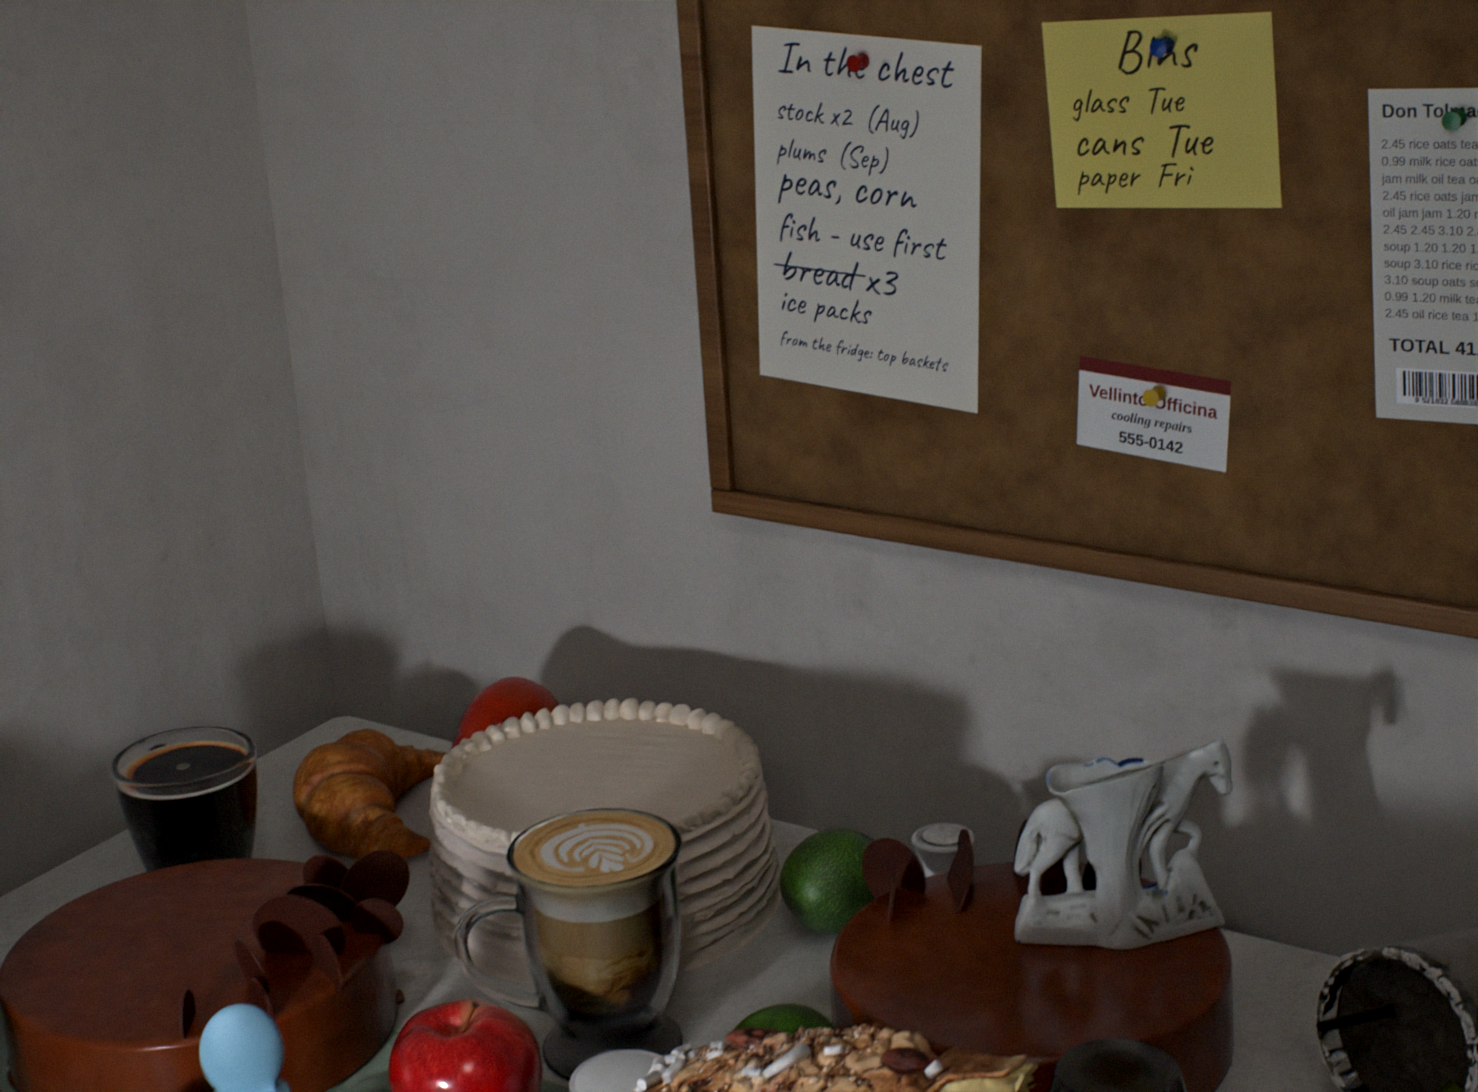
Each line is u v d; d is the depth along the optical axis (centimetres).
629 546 162.1
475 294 162.5
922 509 146.9
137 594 165.4
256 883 136.9
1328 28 123.5
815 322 146.7
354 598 178.6
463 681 175.0
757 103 144.0
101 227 158.2
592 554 164.1
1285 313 129.8
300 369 174.0
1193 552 137.5
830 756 158.2
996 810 152.2
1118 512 139.4
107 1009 124.9
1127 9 129.2
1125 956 124.2
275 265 171.5
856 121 140.6
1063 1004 120.3
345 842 149.7
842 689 155.9
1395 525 130.2
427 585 173.9
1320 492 132.0
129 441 162.8
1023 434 141.2
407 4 157.7
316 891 130.6
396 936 130.6
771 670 158.7
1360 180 125.1
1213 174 129.4
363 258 167.1
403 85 160.1
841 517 149.7
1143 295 134.1
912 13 136.4
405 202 163.3
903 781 155.5
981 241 138.7
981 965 124.3
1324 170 126.0
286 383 174.1
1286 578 134.5
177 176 162.9
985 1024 119.1
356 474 174.3
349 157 164.8
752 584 157.2
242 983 126.5
